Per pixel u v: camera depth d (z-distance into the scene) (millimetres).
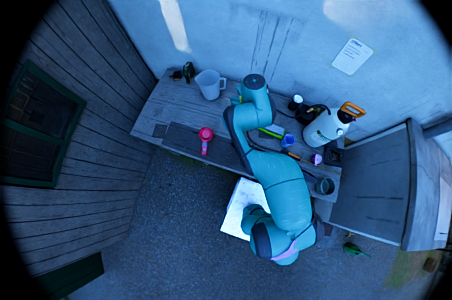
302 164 885
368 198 842
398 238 471
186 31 685
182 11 547
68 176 625
